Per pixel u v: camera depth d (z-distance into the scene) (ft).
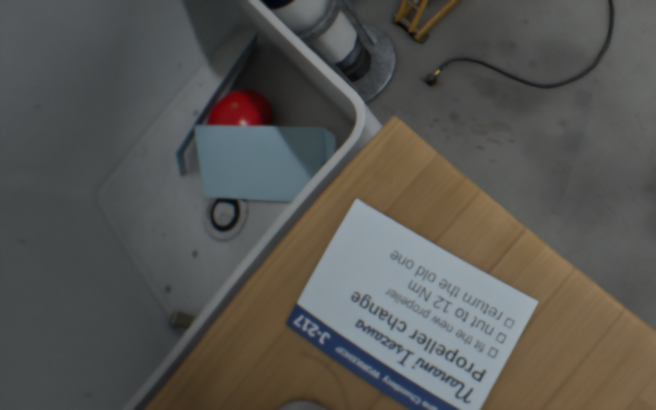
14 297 1.538
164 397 1.002
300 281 1.103
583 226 4.085
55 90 1.918
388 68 4.544
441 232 1.138
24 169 1.982
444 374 1.028
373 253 1.116
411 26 4.536
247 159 2.258
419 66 4.586
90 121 2.136
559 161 4.265
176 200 2.354
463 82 4.521
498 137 4.345
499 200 4.169
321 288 1.091
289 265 1.116
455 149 4.319
